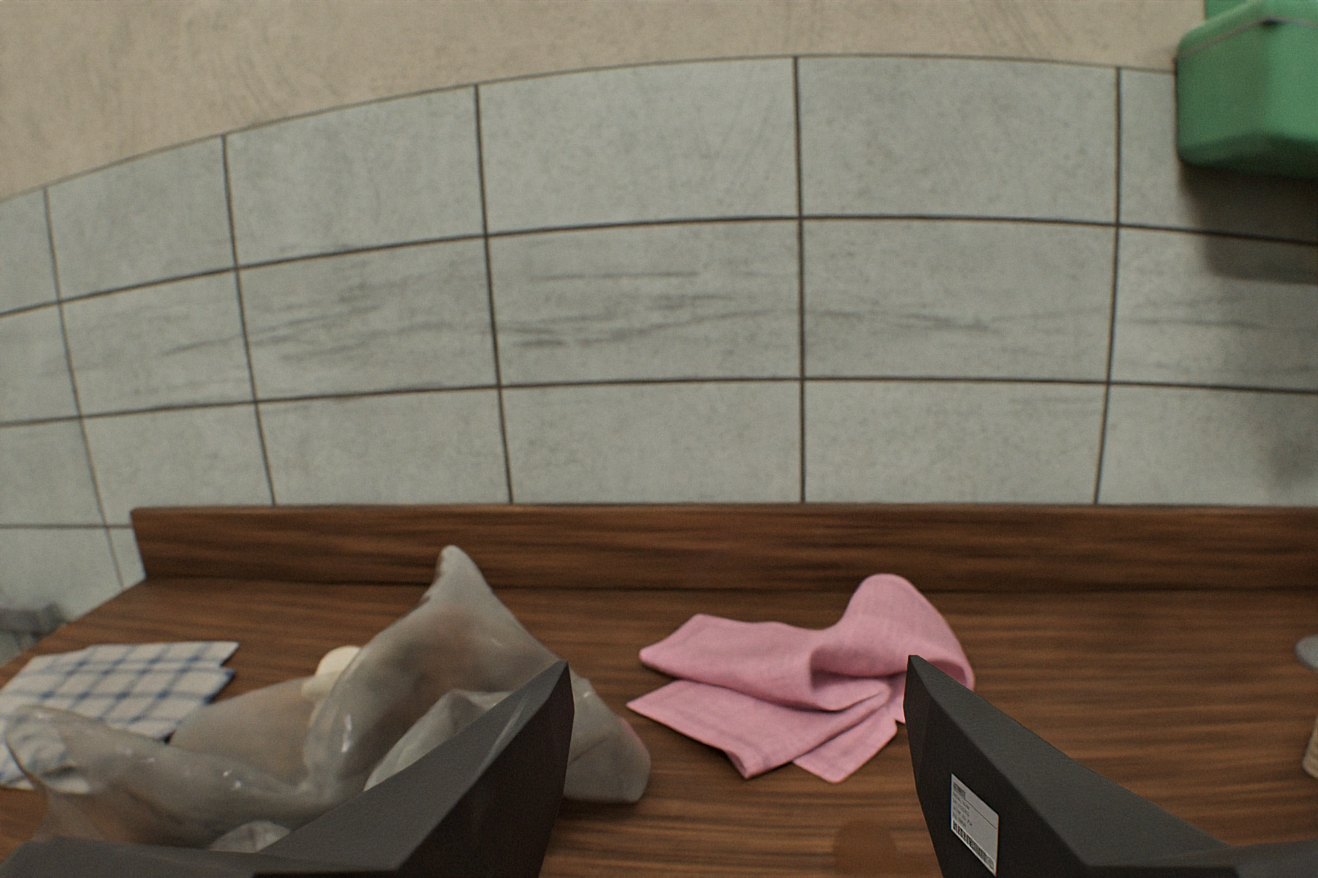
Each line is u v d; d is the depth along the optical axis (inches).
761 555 20.25
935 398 18.92
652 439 20.22
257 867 2.16
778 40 16.49
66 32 17.91
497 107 17.77
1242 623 17.10
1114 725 13.81
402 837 2.98
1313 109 11.42
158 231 19.85
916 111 16.65
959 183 17.09
